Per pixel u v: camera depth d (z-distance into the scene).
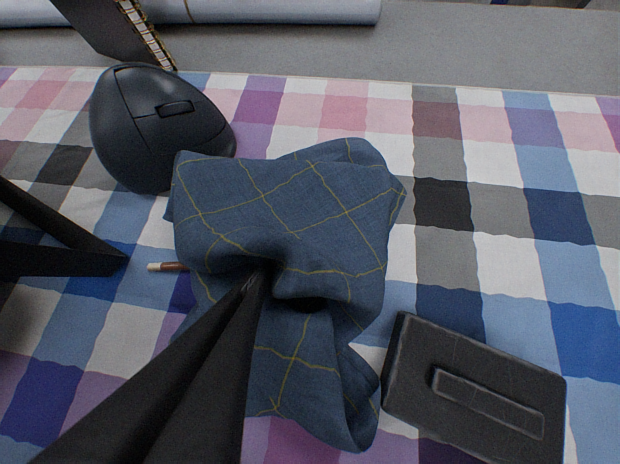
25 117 0.238
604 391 0.129
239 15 0.256
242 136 0.212
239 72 0.246
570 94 0.211
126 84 0.138
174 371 0.057
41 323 0.159
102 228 0.184
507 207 0.173
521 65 0.229
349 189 0.160
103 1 0.186
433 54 0.241
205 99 0.171
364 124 0.210
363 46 0.251
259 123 0.217
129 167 0.163
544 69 0.226
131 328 0.155
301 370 0.107
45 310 0.162
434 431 0.110
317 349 0.112
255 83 0.237
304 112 0.219
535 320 0.144
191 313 0.146
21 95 0.252
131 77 0.139
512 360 0.119
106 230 0.183
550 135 0.195
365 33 0.260
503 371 0.117
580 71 0.223
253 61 0.251
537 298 0.149
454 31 0.254
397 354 0.124
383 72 0.235
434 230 0.170
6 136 0.229
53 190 0.201
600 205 0.170
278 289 0.114
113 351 0.150
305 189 0.167
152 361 0.060
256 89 0.233
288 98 0.227
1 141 0.227
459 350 0.122
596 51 0.232
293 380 0.107
